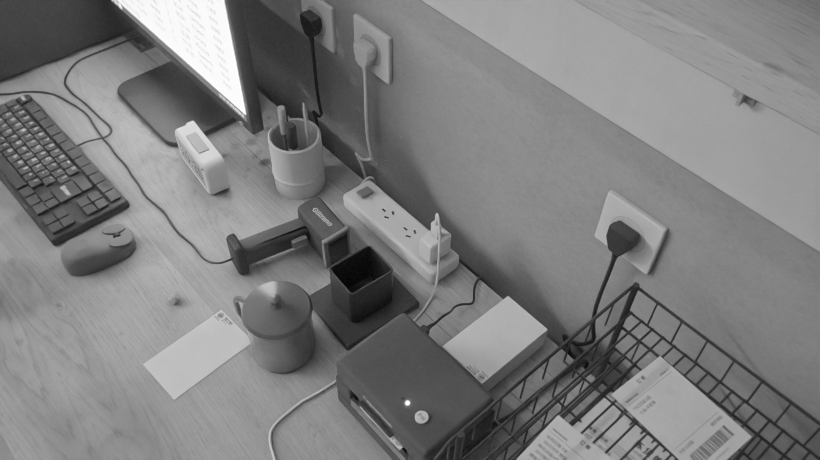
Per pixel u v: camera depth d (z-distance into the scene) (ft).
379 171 4.427
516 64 3.043
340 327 3.509
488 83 3.240
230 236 3.646
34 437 3.176
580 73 2.806
